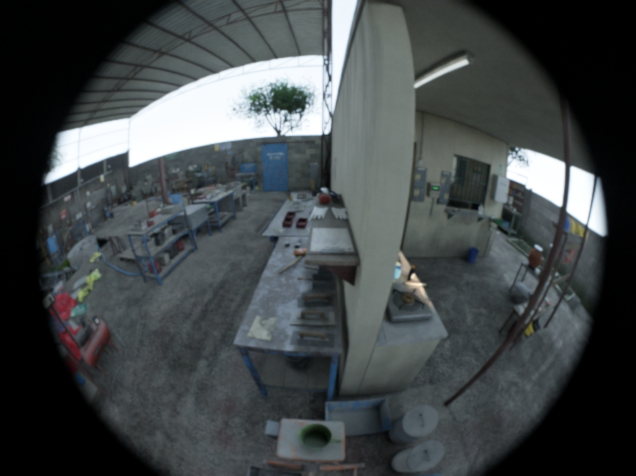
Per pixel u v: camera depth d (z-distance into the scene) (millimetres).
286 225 2730
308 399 1411
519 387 886
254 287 2818
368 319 974
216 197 4514
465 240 3450
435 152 2782
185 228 3470
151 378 1203
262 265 3352
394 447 901
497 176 2707
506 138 2171
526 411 509
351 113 1129
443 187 3009
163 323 1961
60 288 1261
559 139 620
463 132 2563
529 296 1957
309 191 8232
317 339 1086
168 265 2971
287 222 2903
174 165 10120
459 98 1414
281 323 1199
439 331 1090
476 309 2266
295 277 1648
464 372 1447
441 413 1102
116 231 4773
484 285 2732
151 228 2426
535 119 735
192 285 2739
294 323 1190
